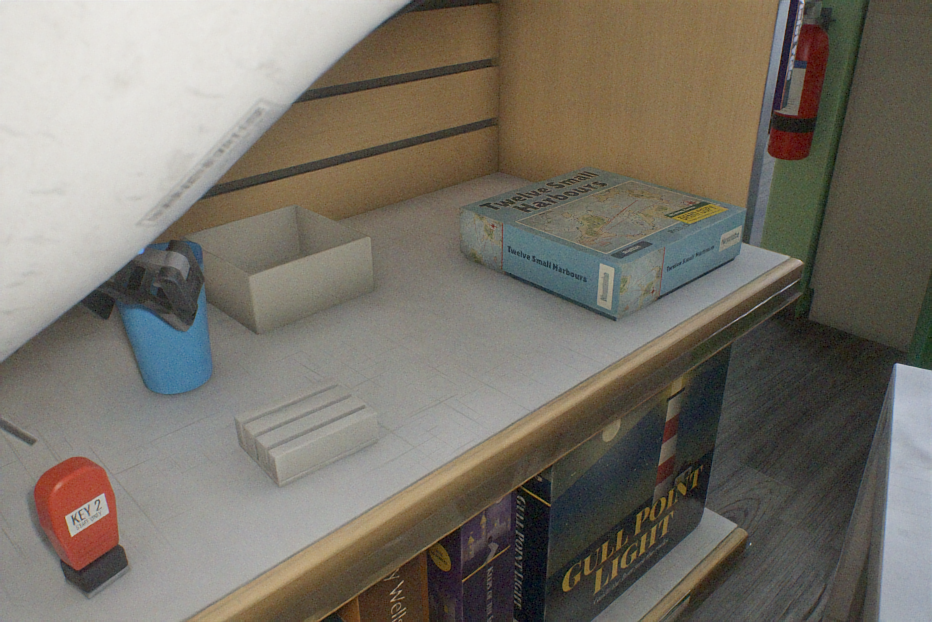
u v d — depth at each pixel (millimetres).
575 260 681
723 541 934
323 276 684
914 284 2074
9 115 150
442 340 646
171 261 440
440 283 745
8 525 455
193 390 582
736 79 780
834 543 1508
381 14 181
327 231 754
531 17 941
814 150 2120
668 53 825
